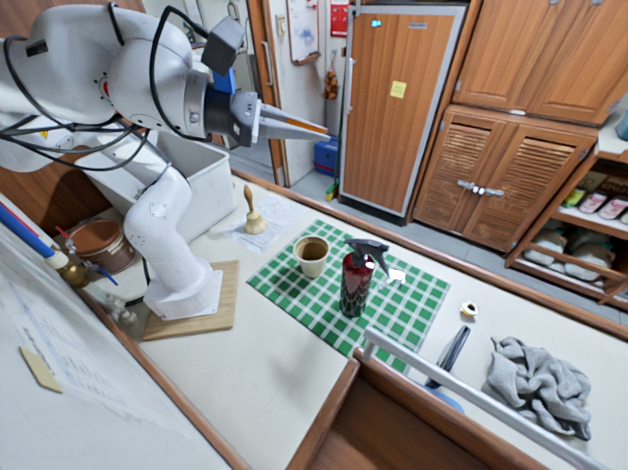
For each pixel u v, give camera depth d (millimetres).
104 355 333
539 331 577
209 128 331
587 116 1252
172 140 934
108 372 285
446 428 215
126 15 285
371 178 1952
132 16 285
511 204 1595
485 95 1434
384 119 1625
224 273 704
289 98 2071
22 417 122
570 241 1784
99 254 666
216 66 255
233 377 532
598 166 1513
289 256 752
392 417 236
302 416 481
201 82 300
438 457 216
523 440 446
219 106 313
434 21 1211
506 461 188
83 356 262
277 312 631
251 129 301
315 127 381
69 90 289
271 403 497
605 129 1302
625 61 1093
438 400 211
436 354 550
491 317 604
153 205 470
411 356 188
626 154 1118
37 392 148
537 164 1404
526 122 1344
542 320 595
